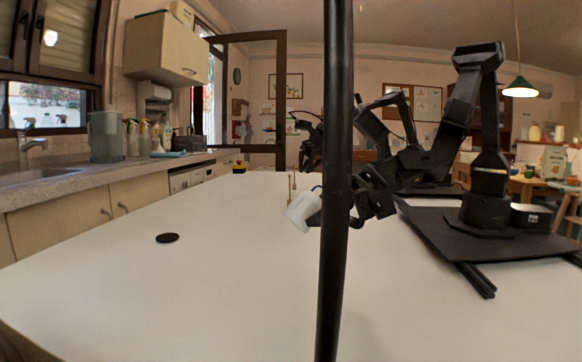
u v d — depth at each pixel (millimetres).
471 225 552
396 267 452
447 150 344
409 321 301
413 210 729
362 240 585
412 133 1069
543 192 1547
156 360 226
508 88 1918
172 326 285
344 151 146
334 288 161
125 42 1412
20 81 785
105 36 1268
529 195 1554
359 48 4003
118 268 409
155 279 391
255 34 2286
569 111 3409
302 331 294
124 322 276
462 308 312
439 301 337
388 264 466
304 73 4182
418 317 307
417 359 235
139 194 983
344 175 149
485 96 494
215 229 644
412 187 1064
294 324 308
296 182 1320
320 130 893
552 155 1504
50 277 336
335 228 154
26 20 687
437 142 354
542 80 3618
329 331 167
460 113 338
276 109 2389
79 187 635
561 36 2196
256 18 3086
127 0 1353
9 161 740
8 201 401
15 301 249
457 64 437
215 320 307
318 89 4203
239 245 553
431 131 4096
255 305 346
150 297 340
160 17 1361
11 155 760
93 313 278
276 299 363
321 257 162
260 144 2476
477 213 537
